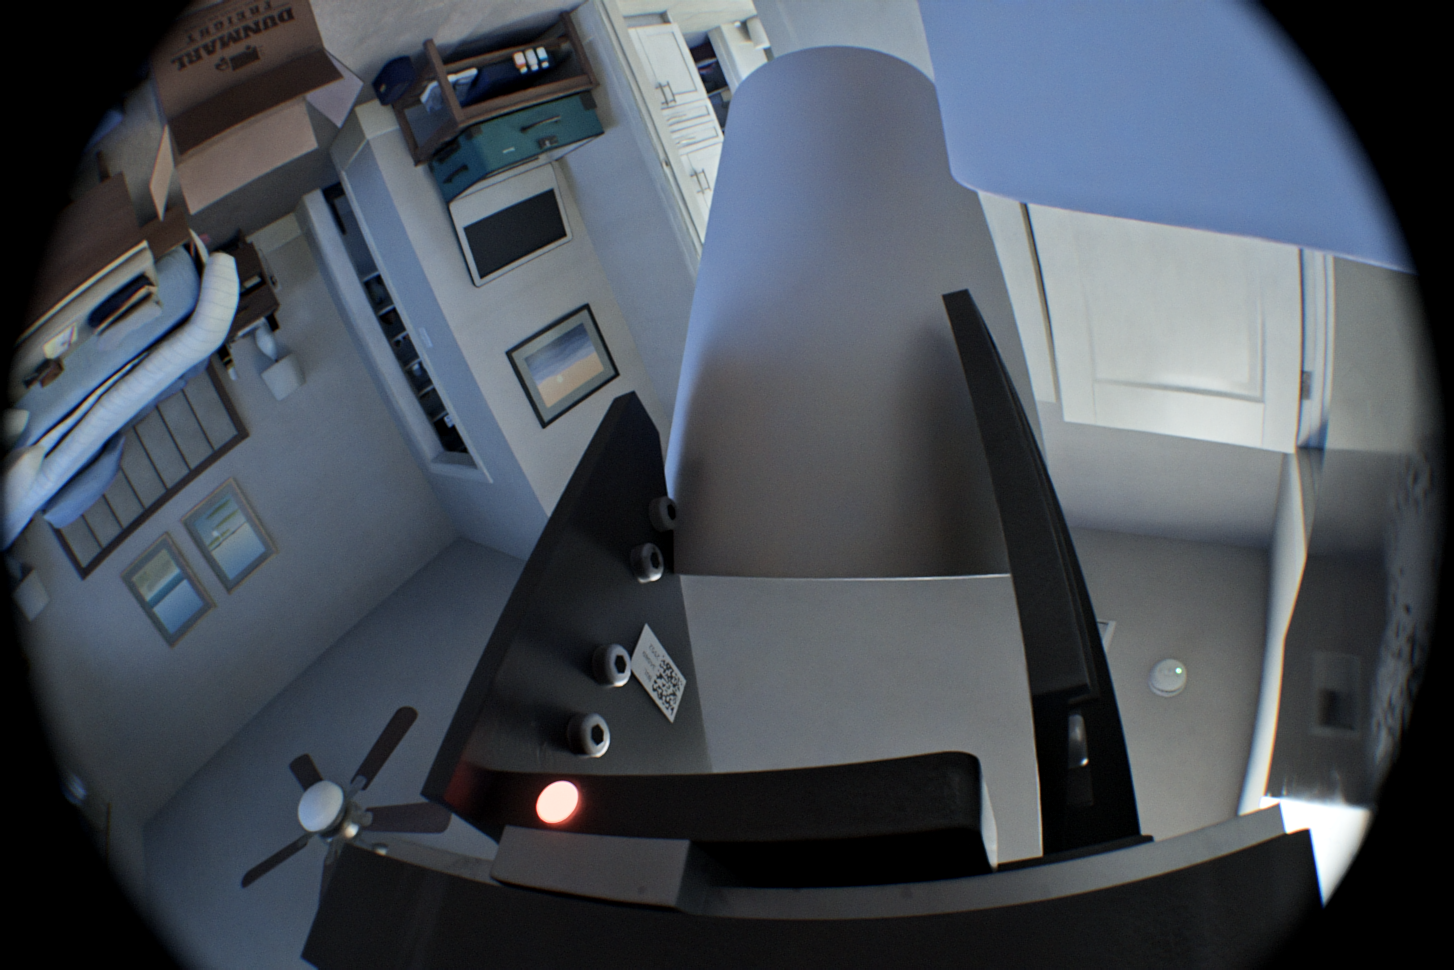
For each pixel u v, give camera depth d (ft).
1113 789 0.266
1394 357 0.538
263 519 11.534
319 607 12.630
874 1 5.090
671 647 0.361
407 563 14.285
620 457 0.359
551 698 0.261
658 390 12.150
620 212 9.936
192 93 2.569
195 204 3.515
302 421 12.067
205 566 10.498
